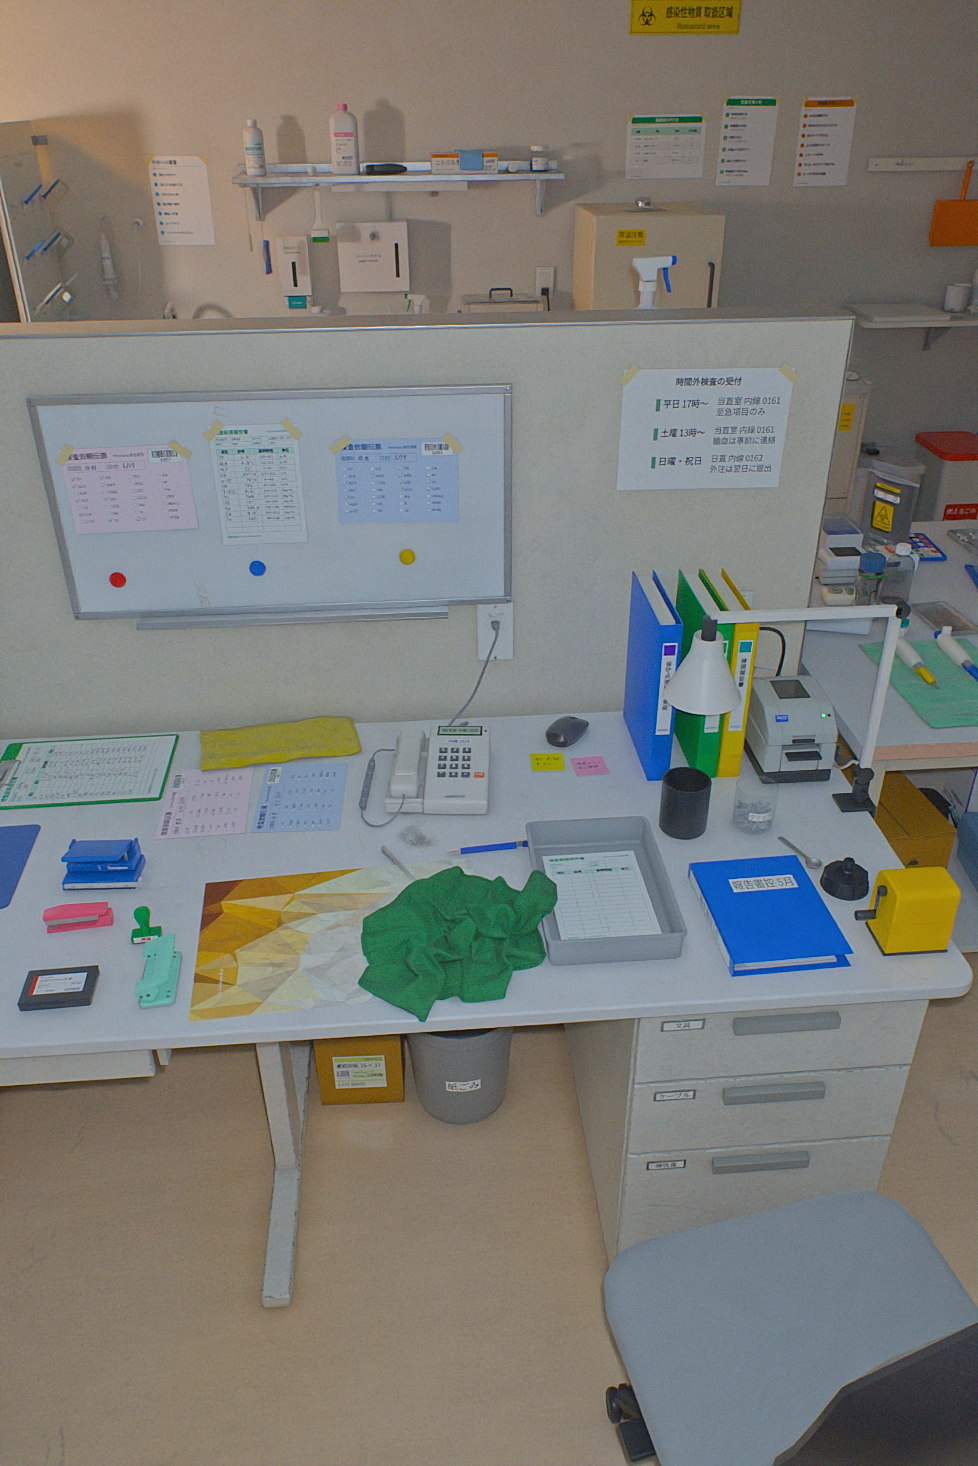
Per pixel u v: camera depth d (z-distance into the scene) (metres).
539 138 4.008
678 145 4.056
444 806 1.844
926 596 2.481
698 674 1.667
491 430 1.860
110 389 1.788
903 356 4.528
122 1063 1.463
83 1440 1.671
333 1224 1.987
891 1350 1.326
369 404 1.821
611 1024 1.724
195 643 2.034
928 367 4.560
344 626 2.041
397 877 1.709
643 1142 1.634
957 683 2.114
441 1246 1.948
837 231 4.256
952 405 4.653
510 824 1.830
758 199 4.174
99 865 1.686
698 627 1.870
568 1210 2.008
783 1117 1.630
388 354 1.795
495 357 1.812
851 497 4.167
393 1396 1.725
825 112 4.038
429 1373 1.755
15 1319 1.836
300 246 4.026
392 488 1.897
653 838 1.710
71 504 1.866
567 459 1.911
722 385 1.865
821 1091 1.582
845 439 4.046
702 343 1.827
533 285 4.269
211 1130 2.167
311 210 4.070
